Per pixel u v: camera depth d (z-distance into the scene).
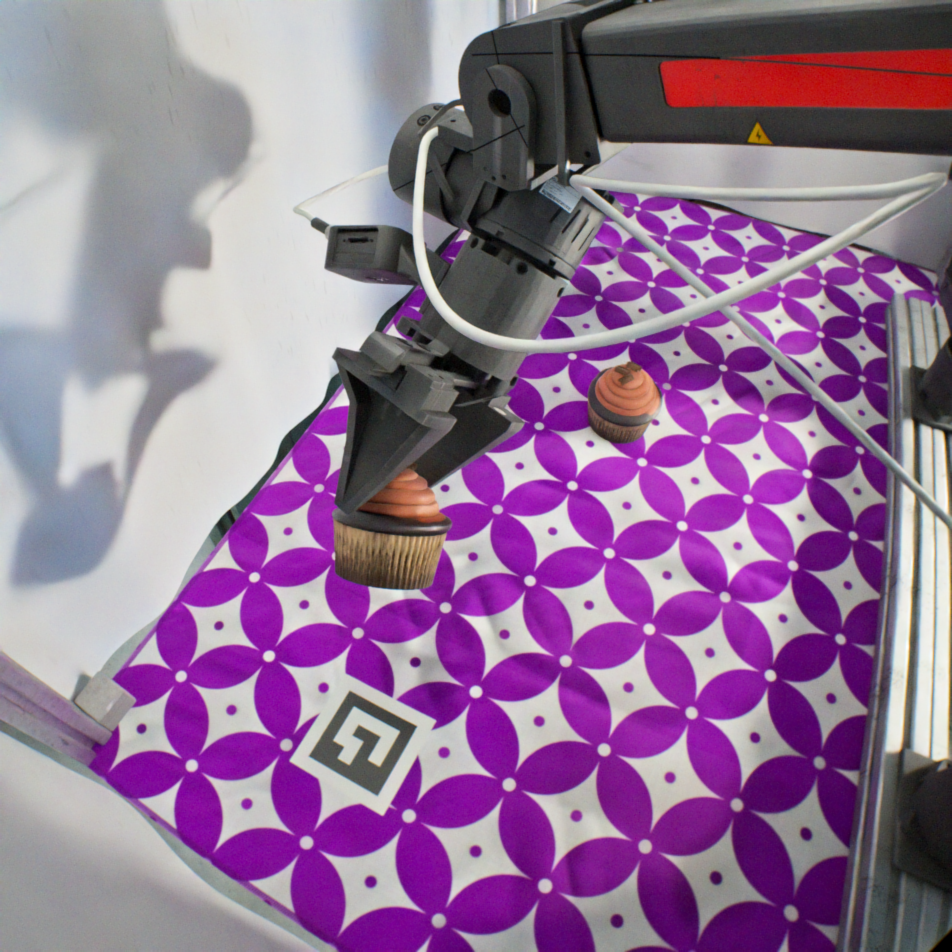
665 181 0.803
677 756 0.371
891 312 0.599
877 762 0.320
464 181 0.334
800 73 0.173
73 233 0.343
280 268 0.513
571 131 0.255
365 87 0.544
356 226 0.370
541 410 0.594
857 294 0.641
